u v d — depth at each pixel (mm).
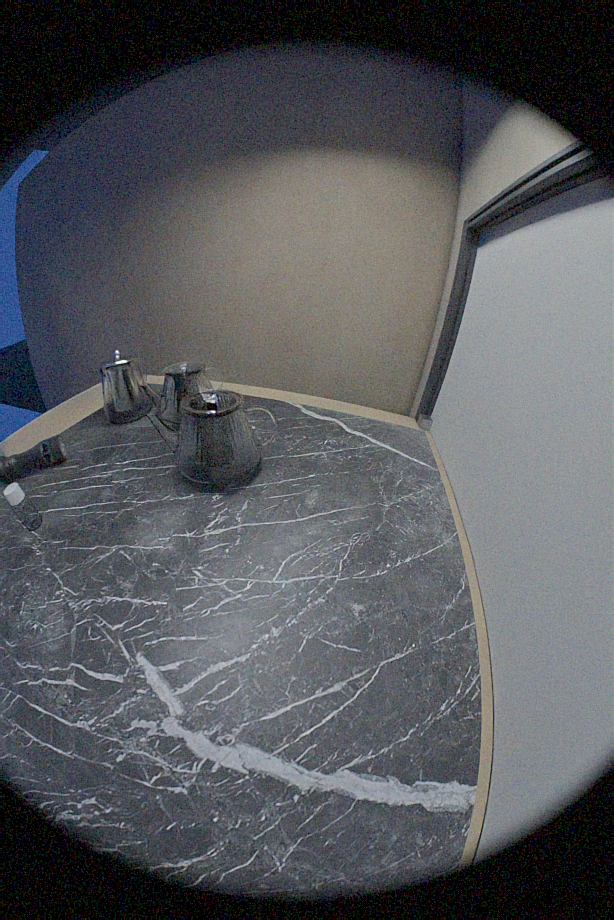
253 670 210
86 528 314
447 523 402
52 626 186
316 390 1247
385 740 152
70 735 97
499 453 333
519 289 265
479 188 360
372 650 235
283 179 645
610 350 113
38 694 114
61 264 971
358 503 427
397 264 799
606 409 128
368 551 348
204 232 848
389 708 180
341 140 475
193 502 392
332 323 1029
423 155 440
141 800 71
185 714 160
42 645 162
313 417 680
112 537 313
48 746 73
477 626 251
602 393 132
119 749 109
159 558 302
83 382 1596
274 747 147
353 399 1227
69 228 794
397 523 396
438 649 230
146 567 287
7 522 275
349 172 580
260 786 112
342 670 216
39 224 720
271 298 1014
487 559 303
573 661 99
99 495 373
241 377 1299
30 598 199
